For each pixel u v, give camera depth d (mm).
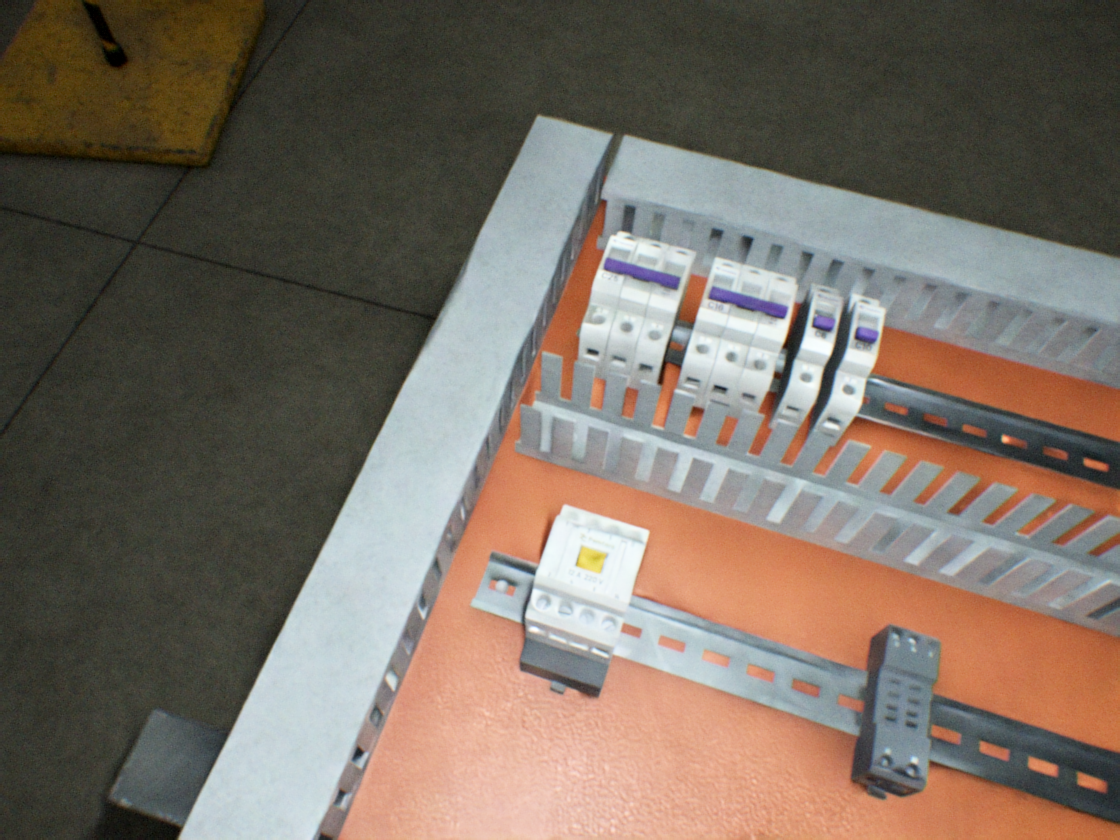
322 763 382
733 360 517
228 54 1849
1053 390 565
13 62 1816
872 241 546
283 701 395
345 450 1424
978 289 531
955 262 539
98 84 1790
